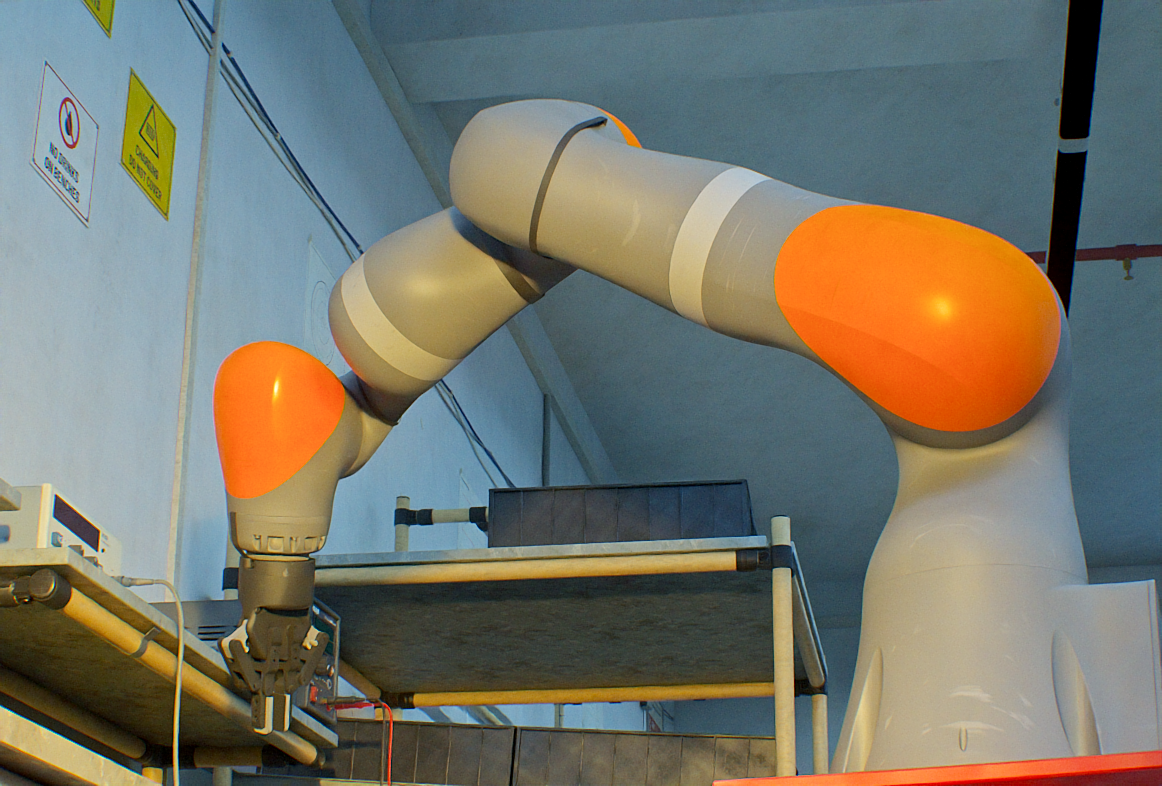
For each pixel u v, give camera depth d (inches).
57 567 77.11
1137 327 242.83
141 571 114.87
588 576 119.53
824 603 347.94
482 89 177.60
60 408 105.11
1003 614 56.31
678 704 346.21
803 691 149.25
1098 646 56.47
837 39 169.00
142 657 85.85
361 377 74.87
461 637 138.17
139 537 114.90
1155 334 244.83
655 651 141.53
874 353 59.58
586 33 168.61
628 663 144.98
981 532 57.55
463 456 198.19
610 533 123.29
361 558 121.53
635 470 294.06
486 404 210.04
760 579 124.00
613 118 71.98
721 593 127.06
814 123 196.08
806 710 341.92
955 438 61.10
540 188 66.86
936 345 58.25
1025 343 58.82
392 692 154.76
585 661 144.48
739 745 117.14
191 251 126.10
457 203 69.21
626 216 66.28
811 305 61.22
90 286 109.95
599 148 67.11
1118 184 207.20
